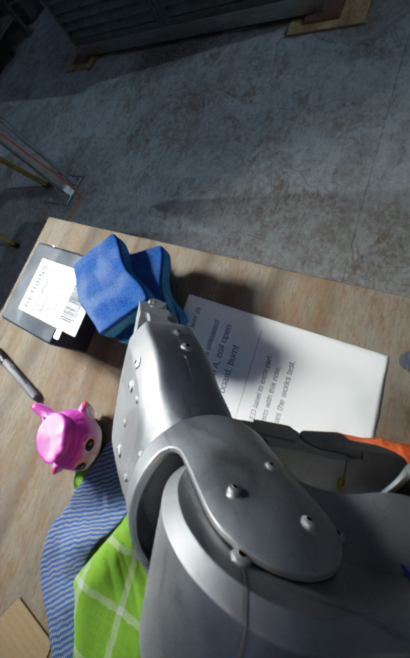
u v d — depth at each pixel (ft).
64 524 1.269
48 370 1.619
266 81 5.201
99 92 7.319
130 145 6.079
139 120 6.260
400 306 1.078
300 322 1.193
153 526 0.429
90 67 7.921
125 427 0.558
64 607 1.144
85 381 1.499
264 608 0.232
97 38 7.388
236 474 0.325
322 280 1.217
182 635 0.254
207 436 0.383
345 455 0.498
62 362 1.600
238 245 4.265
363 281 3.449
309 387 1.099
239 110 5.210
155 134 5.887
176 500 0.311
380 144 3.962
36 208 6.615
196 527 0.284
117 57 7.582
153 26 6.572
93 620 1.052
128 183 5.686
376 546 0.295
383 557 0.285
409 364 1.006
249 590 0.240
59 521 1.286
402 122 3.950
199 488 0.320
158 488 0.428
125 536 1.106
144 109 6.328
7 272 6.203
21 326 1.489
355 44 4.719
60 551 1.222
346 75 4.575
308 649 0.219
